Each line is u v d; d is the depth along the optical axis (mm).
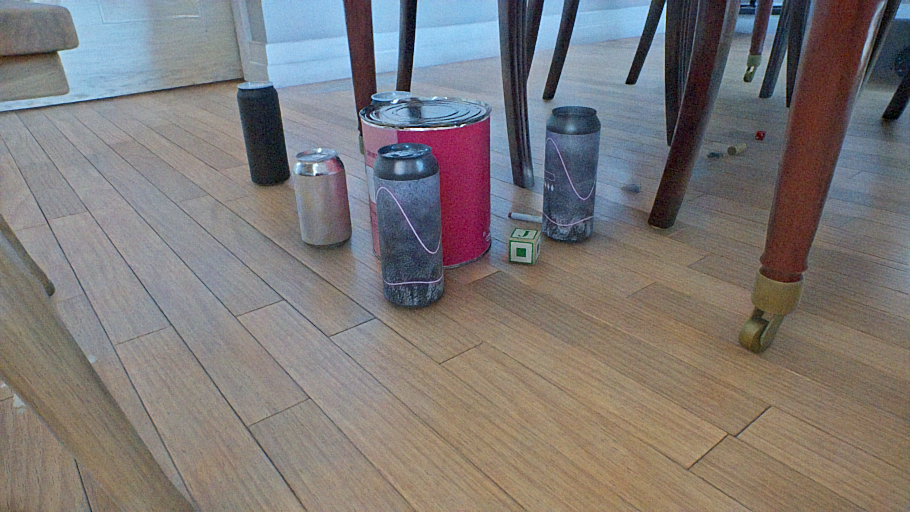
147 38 1836
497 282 694
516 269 723
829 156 462
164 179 1085
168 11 1861
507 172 1060
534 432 471
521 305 646
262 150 993
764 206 881
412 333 603
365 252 778
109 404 333
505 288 681
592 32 2731
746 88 1681
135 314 653
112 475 336
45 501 424
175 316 647
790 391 505
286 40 1903
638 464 437
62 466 454
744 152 1129
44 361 304
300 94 1797
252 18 1904
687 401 497
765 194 925
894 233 783
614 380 525
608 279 692
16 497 429
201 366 564
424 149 612
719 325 599
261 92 959
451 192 688
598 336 588
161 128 1450
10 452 469
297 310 652
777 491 411
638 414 485
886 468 428
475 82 1891
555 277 701
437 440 466
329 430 479
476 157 691
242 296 683
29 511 417
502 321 618
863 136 1202
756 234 793
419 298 633
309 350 581
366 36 932
